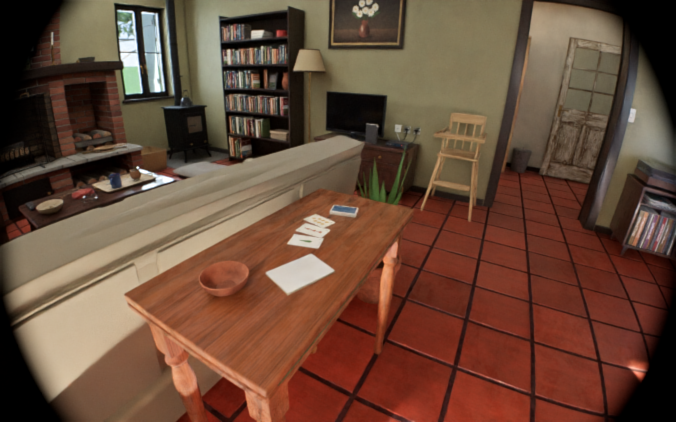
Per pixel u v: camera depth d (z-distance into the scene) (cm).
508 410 114.3
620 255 231.8
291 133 377.8
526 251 236.2
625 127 232.9
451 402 118.8
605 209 263.9
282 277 72.0
